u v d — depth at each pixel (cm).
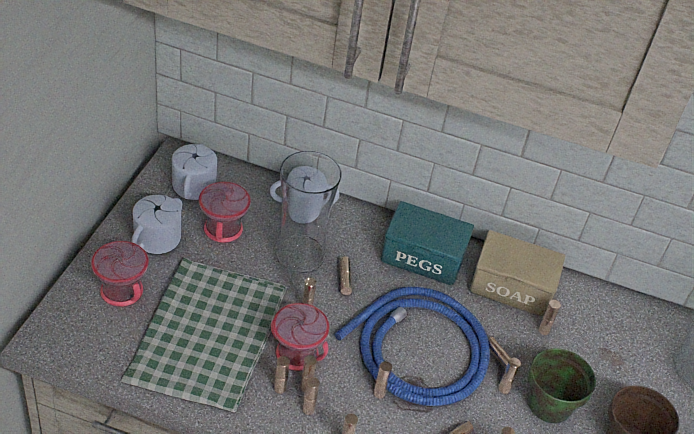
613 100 132.3
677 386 180.9
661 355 185.5
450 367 177.7
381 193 201.0
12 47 146.4
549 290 183.1
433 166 192.0
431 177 194.0
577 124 135.7
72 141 174.6
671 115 130.0
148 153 210.6
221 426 163.9
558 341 184.9
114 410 176.3
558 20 127.4
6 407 184.2
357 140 193.9
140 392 166.6
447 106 181.6
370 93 185.3
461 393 172.2
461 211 197.2
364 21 136.2
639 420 172.0
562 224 190.5
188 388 166.9
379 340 178.0
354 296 186.6
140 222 182.5
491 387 175.8
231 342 175.2
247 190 202.9
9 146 154.5
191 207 197.7
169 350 172.5
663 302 194.9
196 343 174.2
